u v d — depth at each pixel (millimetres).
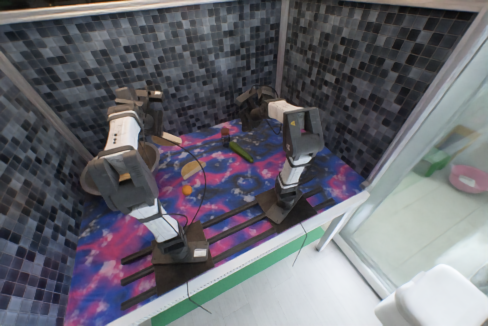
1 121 619
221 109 1242
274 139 1167
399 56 624
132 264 690
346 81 832
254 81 1215
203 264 655
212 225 784
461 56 481
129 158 375
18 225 550
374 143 811
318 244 1471
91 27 746
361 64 747
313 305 1278
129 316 586
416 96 619
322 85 963
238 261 684
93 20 736
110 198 390
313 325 1206
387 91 694
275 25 1048
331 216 795
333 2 765
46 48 729
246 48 1060
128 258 689
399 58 626
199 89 1093
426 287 692
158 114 717
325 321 1218
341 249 1514
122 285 631
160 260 661
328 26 822
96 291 634
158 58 909
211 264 654
